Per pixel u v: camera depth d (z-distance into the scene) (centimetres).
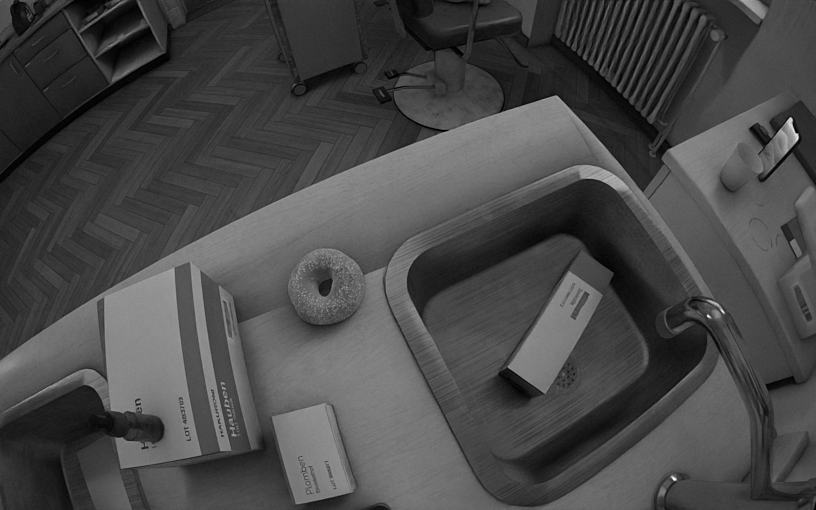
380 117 174.0
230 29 226.6
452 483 33.0
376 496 32.8
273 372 38.5
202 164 169.5
